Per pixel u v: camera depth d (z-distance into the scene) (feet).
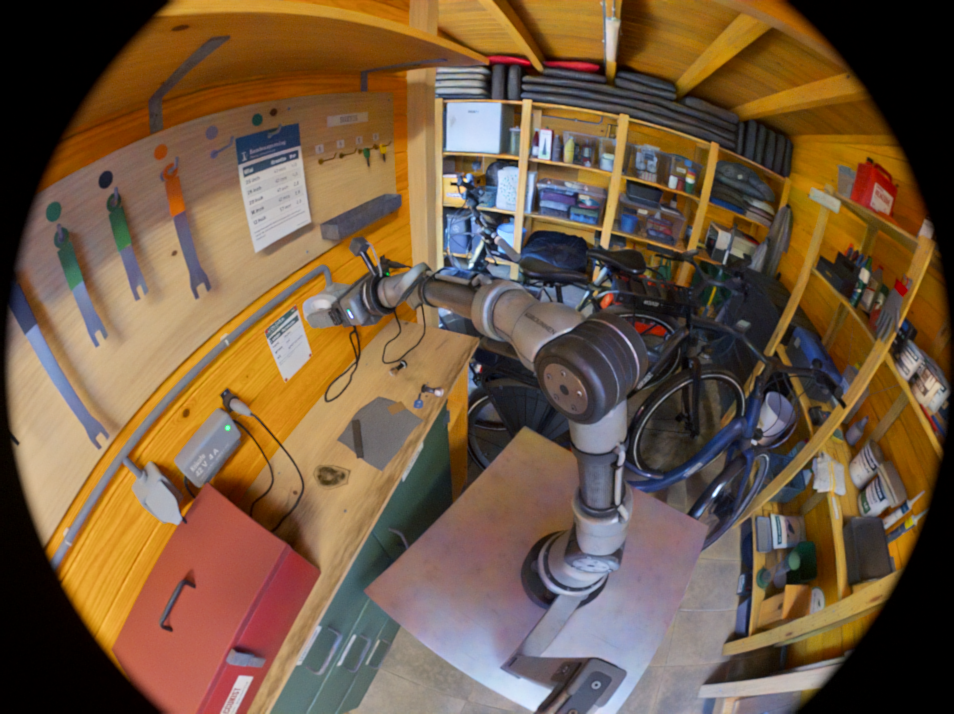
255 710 0.744
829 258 3.969
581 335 0.822
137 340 1.001
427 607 1.692
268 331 1.994
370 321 1.825
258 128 1.296
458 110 7.527
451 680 2.901
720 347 7.339
